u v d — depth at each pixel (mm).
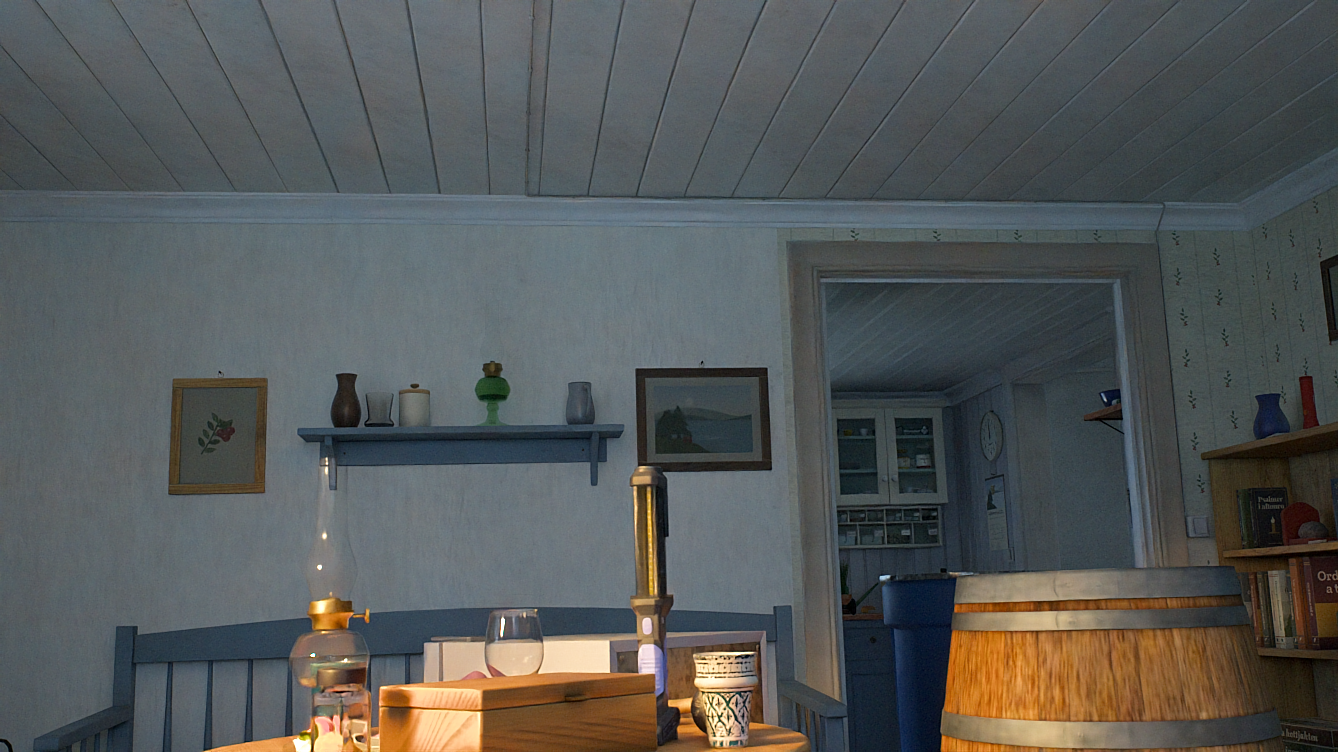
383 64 2882
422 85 3010
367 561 3643
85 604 3529
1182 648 2304
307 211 3779
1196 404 4043
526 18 2677
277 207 3763
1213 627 2343
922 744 4603
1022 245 4047
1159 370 4032
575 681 1438
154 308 3694
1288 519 3640
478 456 3719
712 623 3676
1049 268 4045
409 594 3641
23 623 3500
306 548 3628
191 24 2659
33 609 3510
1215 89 3171
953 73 3025
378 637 3555
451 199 3795
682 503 3784
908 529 6681
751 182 3763
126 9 2584
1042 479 6062
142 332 3678
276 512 3636
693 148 3469
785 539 3803
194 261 3733
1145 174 3803
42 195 3649
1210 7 2723
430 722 1374
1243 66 3037
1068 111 3286
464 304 3809
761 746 1541
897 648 4791
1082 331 5353
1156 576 2341
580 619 3632
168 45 2752
